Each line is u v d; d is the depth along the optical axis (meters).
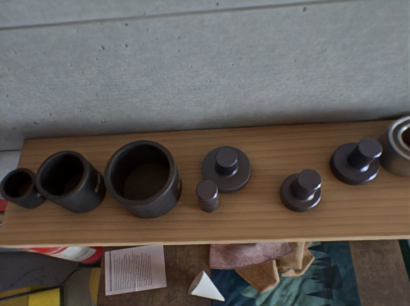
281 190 0.408
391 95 0.401
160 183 0.437
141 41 0.312
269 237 0.399
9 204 0.452
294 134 0.457
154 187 0.436
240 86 0.382
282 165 0.439
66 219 0.434
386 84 0.380
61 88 0.381
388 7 0.278
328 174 0.427
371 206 0.404
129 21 0.289
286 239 0.398
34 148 0.489
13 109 0.422
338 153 0.419
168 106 0.421
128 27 0.295
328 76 0.365
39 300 1.426
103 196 0.438
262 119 0.454
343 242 0.763
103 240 0.417
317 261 0.751
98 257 0.958
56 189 0.427
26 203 0.424
